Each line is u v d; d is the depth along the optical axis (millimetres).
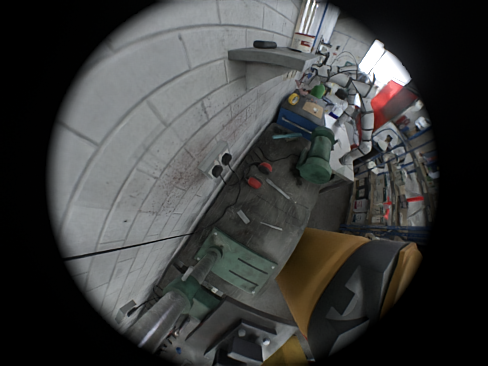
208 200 600
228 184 610
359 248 312
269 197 618
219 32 93
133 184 148
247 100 365
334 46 2284
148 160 163
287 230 544
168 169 229
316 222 1275
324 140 471
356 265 239
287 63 122
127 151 113
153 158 173
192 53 99
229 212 595
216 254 429
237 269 444
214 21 69
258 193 629
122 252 146
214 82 188
